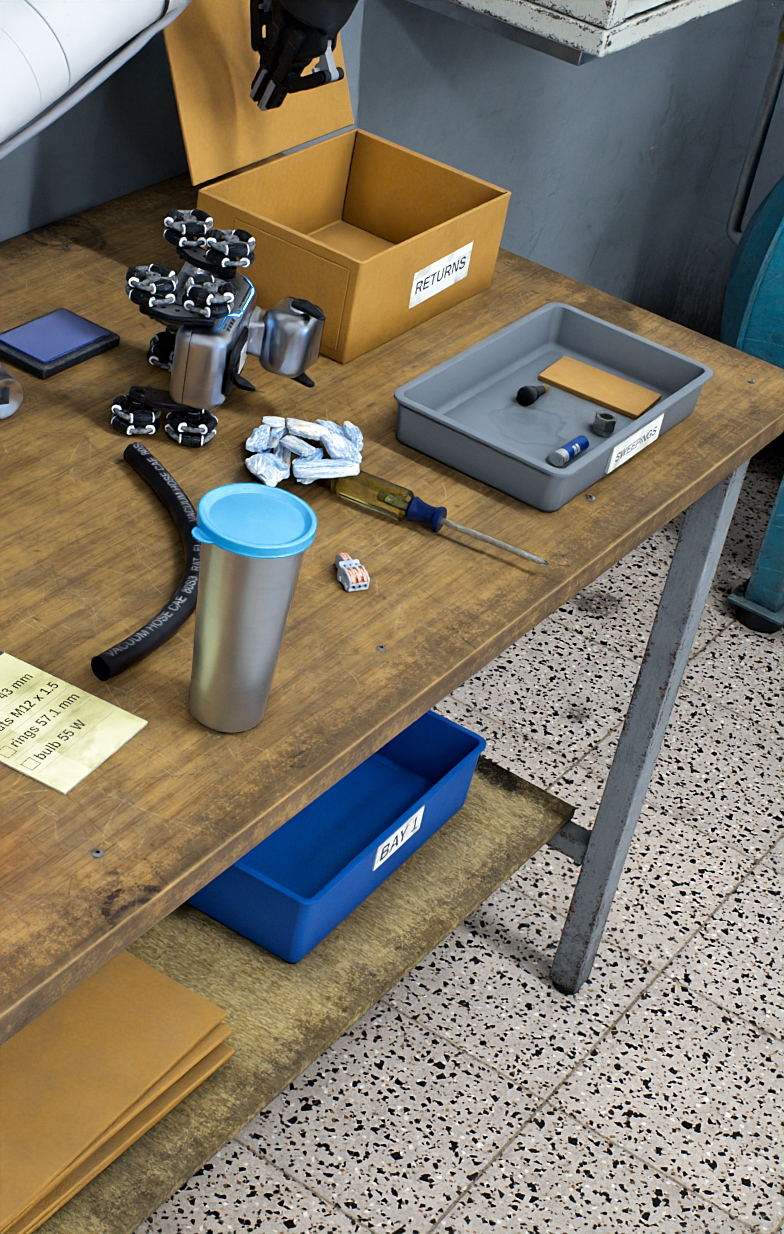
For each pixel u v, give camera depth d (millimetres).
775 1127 2528
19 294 2065
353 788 2522
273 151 2166
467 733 2491
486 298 2232
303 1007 2216
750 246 3207
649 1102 2528
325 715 1584
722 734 3179
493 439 1876
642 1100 2529
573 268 3468
